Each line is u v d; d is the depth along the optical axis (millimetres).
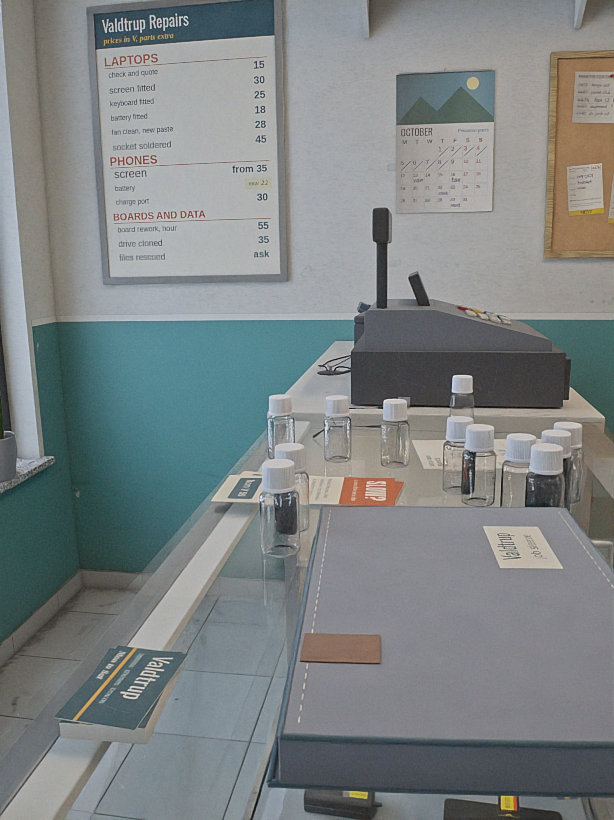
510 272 2241
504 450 1022
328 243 2309
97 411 2560
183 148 2307
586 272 2205
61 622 2446
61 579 2569
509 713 384
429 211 2236
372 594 526
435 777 368
